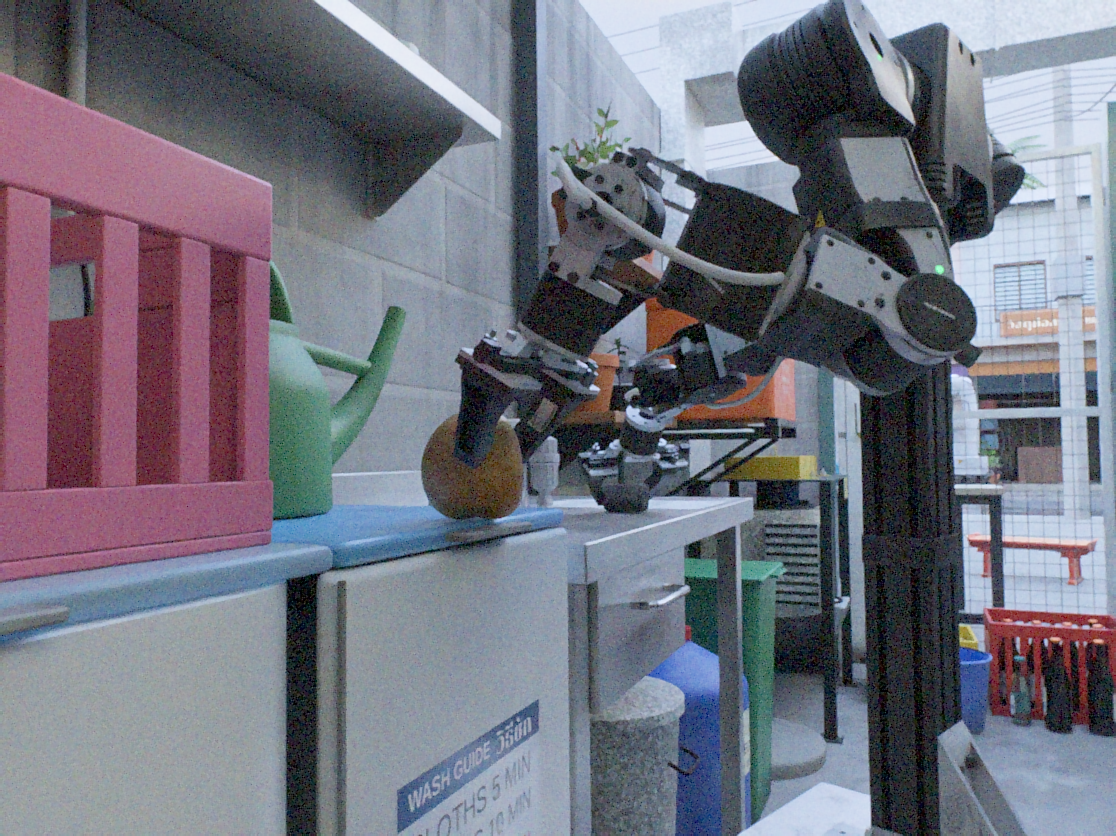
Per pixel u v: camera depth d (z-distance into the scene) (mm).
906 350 541
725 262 540
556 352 559
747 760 1745
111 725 320
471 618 577
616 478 2379
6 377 321
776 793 2143
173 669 347
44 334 335
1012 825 697
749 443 2254
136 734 330
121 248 369
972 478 3620
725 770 1512
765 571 2027
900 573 714
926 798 695
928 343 527
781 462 2707
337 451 738
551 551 705
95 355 361
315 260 1204
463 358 530
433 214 1504
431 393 1483
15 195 326
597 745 1302
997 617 3012
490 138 1313
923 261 561
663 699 1383
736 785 1503
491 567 606
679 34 2864
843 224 581
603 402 1871
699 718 1670
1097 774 2246
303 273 1179
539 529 706
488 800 592
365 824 463
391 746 487
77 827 306
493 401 528
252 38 993
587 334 562
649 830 1325
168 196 393
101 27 893
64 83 852
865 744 2496
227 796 372
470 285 1623
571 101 2135
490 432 553
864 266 541
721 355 1009
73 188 349
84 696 310
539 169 1794
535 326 561
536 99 1796
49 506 336
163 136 964
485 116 1274
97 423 359
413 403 1429
